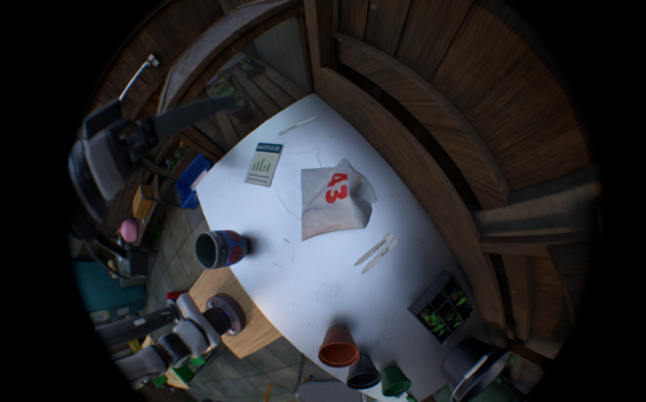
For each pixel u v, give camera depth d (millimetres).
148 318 105
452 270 329
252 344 375
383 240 342
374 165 370
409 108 256
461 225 251
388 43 188
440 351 282
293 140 381
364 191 338
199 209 1214
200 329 217
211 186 362
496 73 76
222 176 367
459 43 89
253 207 354
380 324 310
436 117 216
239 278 326
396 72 208
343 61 282
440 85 187
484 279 236
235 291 410
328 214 282
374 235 345
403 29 137
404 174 341
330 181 314
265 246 340
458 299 281
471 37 63
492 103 121
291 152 375
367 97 268
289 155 374
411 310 299
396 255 338
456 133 200
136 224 723
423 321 277
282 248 340
